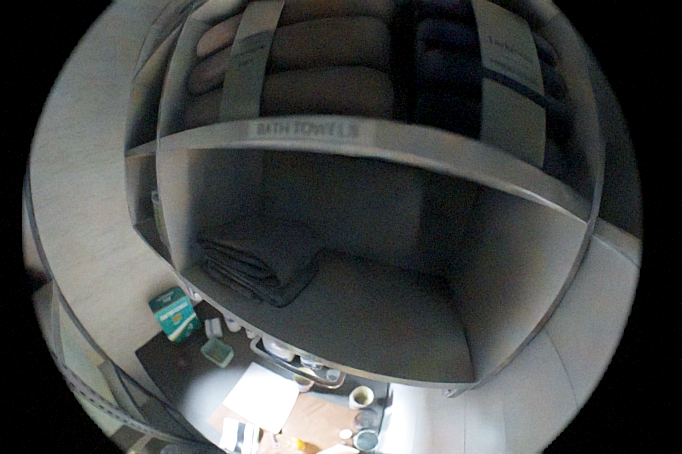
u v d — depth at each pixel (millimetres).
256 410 383
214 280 308
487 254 251
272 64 150
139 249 462
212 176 341
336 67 136
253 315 254
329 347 222
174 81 174
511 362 114
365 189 429
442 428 144
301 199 494
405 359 204
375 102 135
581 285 52
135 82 238
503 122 86
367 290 356
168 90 173
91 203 232
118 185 337
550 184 69
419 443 158
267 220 376
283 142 138
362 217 453
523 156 86
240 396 419
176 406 257
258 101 157
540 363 65
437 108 106
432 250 416
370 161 405
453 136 92
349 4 99
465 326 245
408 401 332
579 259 59
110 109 205
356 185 434
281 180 497
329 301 315
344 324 267
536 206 139
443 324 265
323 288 348
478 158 90
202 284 287
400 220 423
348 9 105
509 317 144
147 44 188
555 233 99
